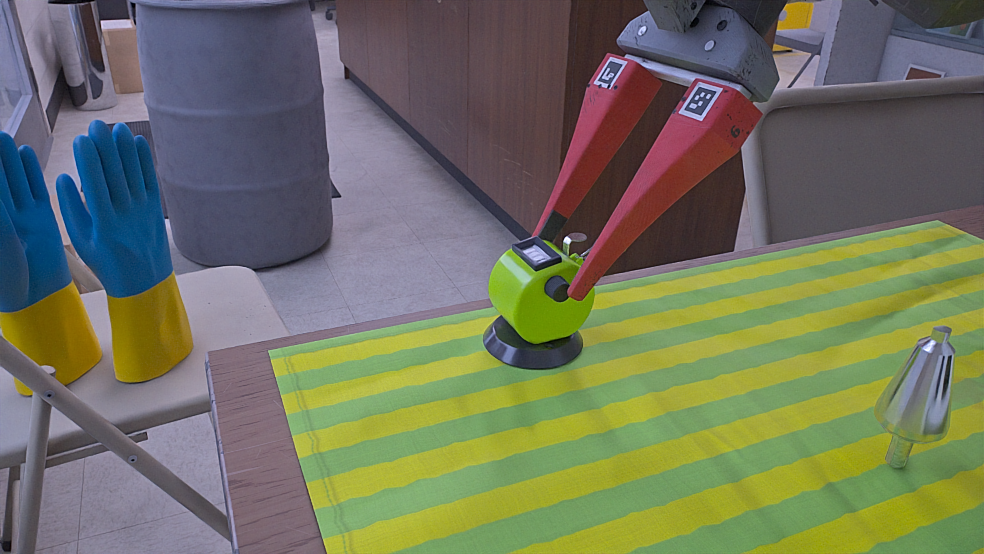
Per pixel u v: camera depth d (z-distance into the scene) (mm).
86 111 3544
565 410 391
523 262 418
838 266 546
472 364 427
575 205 444
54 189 2671
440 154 2946
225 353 434
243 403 393
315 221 2187
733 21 369
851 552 311
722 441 372
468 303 490
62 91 3769
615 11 1796
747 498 338
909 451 350
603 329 462
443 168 2939
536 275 406
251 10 1842
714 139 363
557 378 416
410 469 350
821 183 934
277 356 430
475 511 327
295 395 398
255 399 396
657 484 345
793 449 368
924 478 351
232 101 1896
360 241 2337
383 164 2967
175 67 1862
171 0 1823
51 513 1326
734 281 522
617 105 428
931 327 472
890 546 315
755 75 364
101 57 3493
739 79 362
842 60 1737
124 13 3977
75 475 1410
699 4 382
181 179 2014
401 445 364
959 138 994
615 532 319
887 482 348
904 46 1723
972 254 568
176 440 1502
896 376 338
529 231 2171
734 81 370
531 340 423
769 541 316
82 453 859
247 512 326
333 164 2956
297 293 2039
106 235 849
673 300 497
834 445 371
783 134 912
